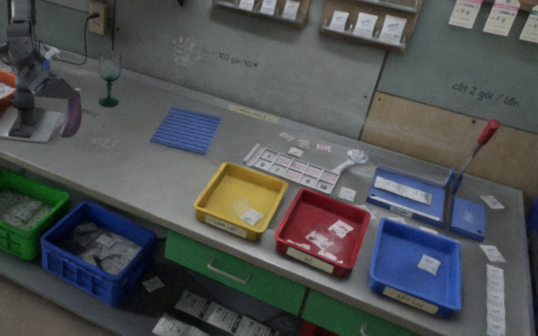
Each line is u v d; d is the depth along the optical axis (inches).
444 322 50.05
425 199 64.01
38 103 79.16
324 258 53.31
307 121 77.00
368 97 71.34
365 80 70.58
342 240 58.39
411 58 66.72
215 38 78.39
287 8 70.48
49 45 94.34
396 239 59.16
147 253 83.13
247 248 56.50
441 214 62.33
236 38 76.81
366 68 69.86
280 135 76.27
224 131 76.24
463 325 49.91
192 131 75.30
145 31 83.63
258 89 78.57
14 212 91.66
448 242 57.04
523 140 64.60
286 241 55.00
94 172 65.83
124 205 61.70
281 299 57.54
